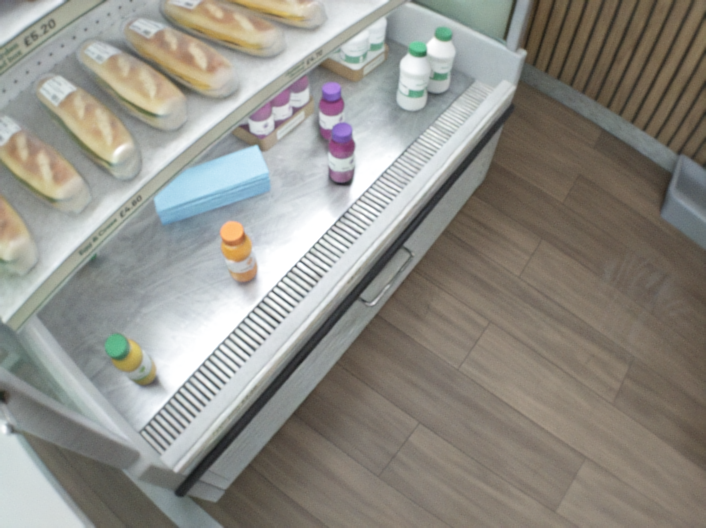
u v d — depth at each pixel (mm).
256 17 823
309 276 969
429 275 1477
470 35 1165
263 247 992
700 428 1213
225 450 914
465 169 1189
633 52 1485
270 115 1056
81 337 888
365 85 1234
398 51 1312
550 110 1855
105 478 1158
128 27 742
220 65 674
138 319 911
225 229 843
